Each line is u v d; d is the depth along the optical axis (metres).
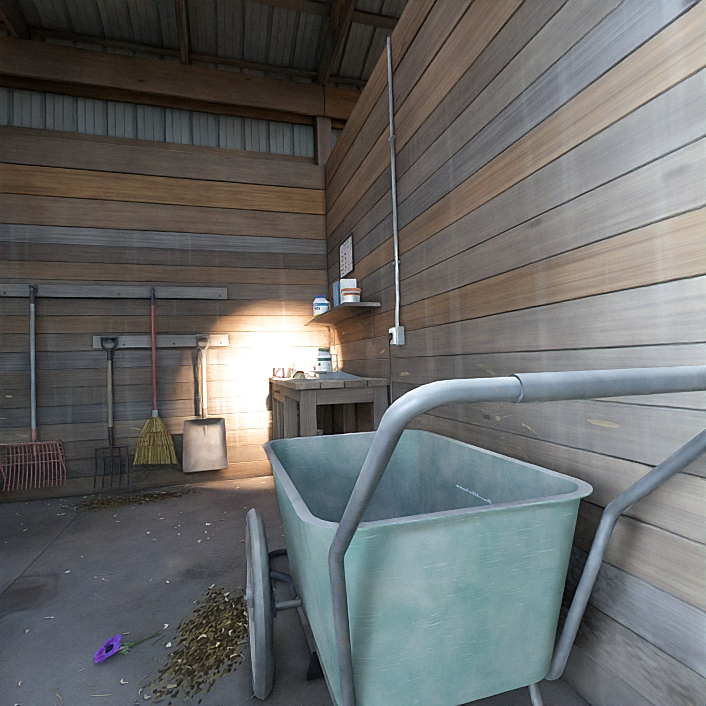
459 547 0.881
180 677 1.365
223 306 3.764
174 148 3.869
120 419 3.504
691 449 0.752
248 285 3.832
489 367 1.629
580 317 1.211
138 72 3.643
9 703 1.282
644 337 1.029
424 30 2.075
